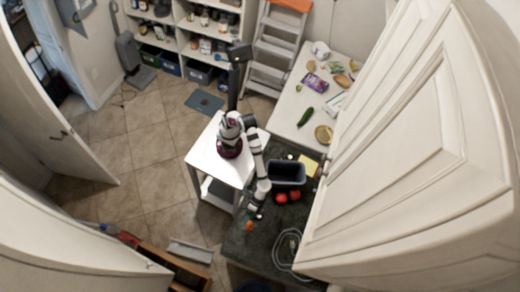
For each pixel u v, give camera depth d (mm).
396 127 415
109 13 2114
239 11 1867
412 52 441
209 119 2658
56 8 1438
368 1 1723
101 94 2536
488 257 183
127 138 2430
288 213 1327
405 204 289
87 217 1960
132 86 2769
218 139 1528
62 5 1383
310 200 1378
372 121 574
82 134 2380
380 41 736
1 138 1306
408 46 484
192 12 2167
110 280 484
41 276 240
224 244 1213
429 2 385
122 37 2272
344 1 1816
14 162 1531
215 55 2480
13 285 168
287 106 1775
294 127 1690
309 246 656
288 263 1188
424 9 429
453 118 255
